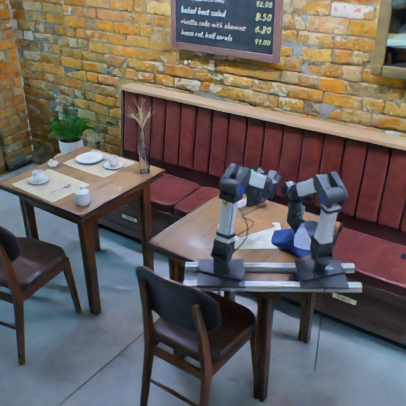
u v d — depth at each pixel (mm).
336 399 2651
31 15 4496
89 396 2681
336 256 2942
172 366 2855
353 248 3010
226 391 2702
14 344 3014
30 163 5261
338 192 2037
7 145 4973
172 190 3671
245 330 2414
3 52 4677
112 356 2924
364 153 3074
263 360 2503
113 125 4435
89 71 4357
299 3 3107
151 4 3721
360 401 2639
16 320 2775
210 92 3720
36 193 3009
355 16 2944
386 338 2995
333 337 3041
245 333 2408
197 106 3680
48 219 4263
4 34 4639
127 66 4094
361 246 3024
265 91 3459
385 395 2670
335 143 3157
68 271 3054
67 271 3045
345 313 3018
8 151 4997
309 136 3242
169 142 3875
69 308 3288
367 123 3150
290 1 3146
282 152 3370
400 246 3029
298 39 3195
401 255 2911
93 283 3113
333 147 3170
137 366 2858
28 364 2877
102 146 4593
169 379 2775
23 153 5150
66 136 4052
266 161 3455
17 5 4538
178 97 3707
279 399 2654
